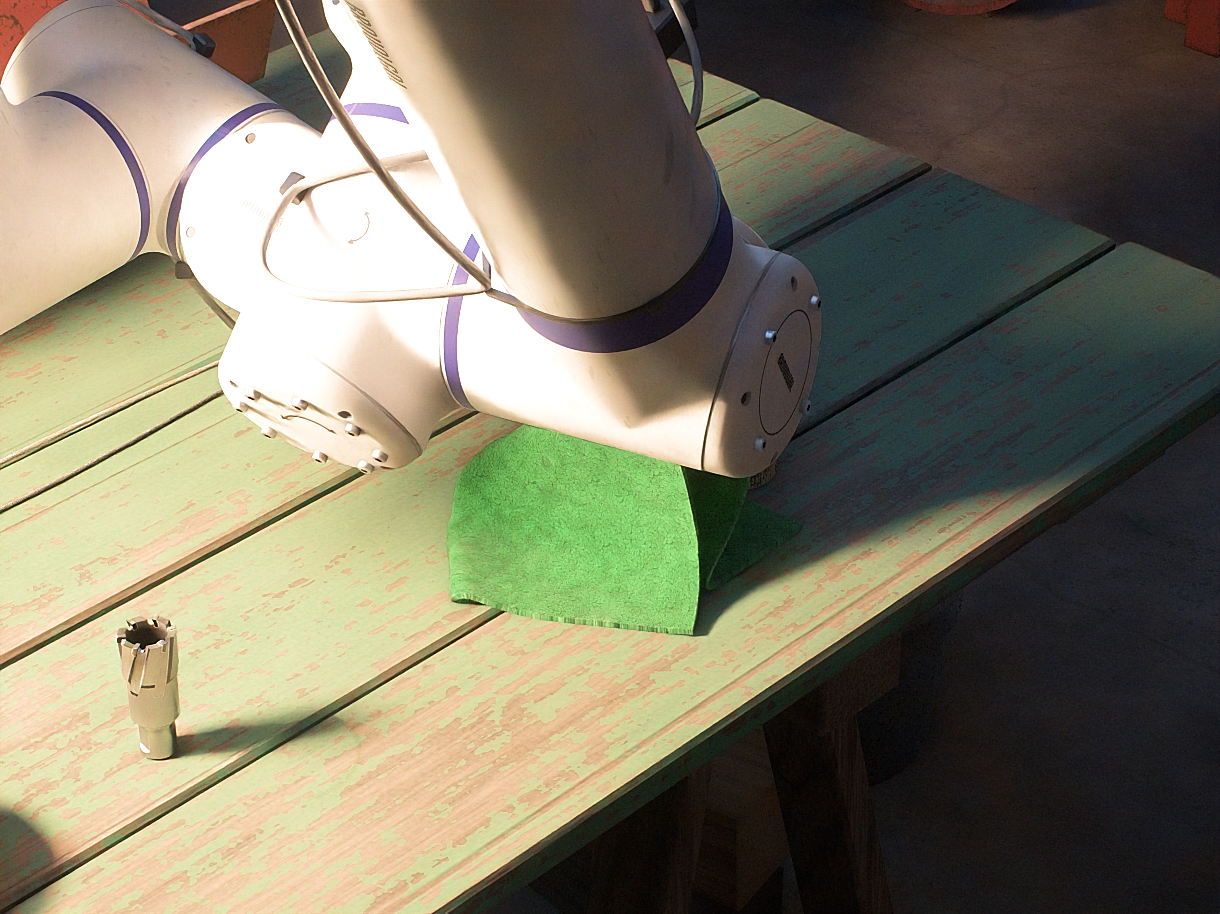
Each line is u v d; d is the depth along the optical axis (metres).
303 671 1.609
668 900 1.736
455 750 1.551
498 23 1.028
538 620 1.647
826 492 1.751
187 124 1.579
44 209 1.516
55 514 1.737
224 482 1.764
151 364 1.878
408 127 1.344
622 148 1.118
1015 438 1.798
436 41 1.033
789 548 1.703
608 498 1.668
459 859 1.479
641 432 1.289
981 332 1.903
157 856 1.482
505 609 1.648
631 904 1.752
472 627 1.646
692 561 1.650
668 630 1.633
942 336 1.900
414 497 1.750
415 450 1.344
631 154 1.124
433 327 1.312
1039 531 1.744
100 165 1.545
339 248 1.326
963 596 2.710
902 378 1.857
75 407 1.836
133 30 1.620
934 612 2.621
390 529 1.722
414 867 1.474
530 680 1.601
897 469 1.771
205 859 1.480
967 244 2.000
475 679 1.602
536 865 1.491
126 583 1.679
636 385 1.253
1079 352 1.882
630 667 1.610
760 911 2.493
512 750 1.551
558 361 1.257
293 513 1.736
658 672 1.606
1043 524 1.744
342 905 1.451
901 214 2.036
